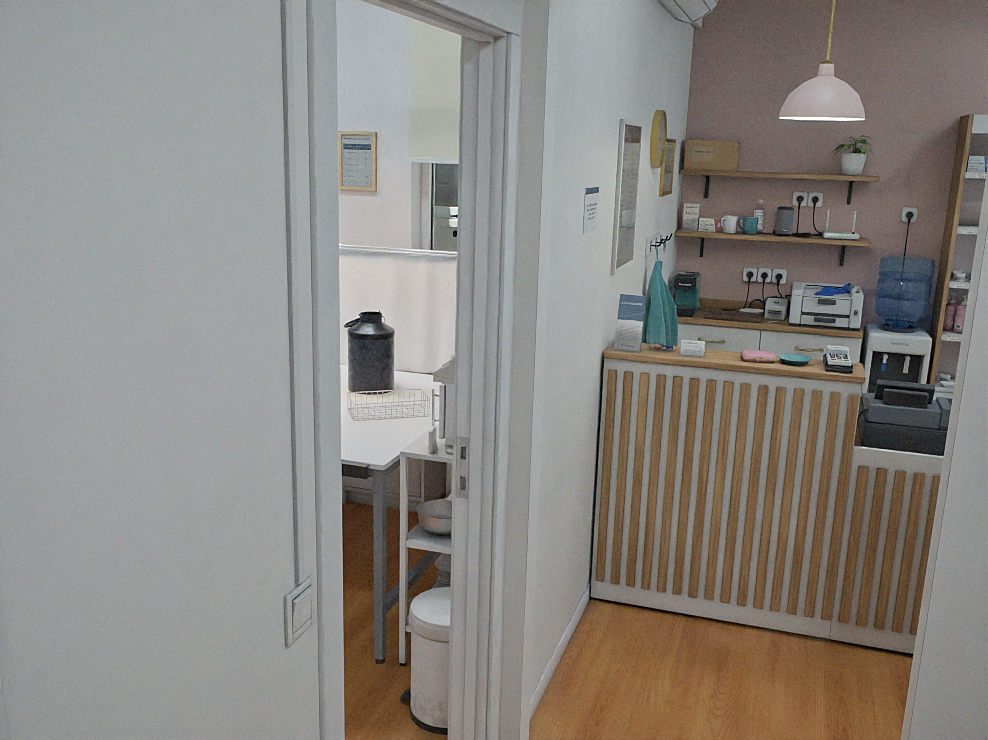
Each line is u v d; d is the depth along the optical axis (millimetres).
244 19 1133
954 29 4777
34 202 851
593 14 2862
